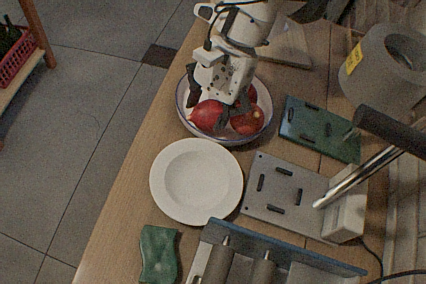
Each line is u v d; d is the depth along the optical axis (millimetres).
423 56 230
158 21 2001
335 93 706
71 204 1526
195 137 643
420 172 519
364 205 491
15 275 1393
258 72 714
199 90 568
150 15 2026
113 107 1727
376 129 219
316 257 414
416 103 249
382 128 215
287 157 634
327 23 810
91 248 560
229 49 435
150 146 633
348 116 682
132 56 1870
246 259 548
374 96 245
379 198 610
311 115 659
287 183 601
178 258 558
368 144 657
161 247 538
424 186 496
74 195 1542
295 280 455
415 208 511
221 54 421
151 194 598
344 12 1309
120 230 573
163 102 672
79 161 1607
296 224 573
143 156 625
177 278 546
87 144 1642
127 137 1662
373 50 222
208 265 442
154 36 1942
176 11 2050
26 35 1501
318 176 609
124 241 566
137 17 2016
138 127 1685
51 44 1918
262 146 641
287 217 577
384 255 570
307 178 606
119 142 1650
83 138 1654
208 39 403
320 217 579
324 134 643
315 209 584
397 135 214
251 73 476
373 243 574
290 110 652
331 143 636
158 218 582
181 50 730
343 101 698
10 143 1639
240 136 632
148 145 634
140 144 634
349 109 690
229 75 473
